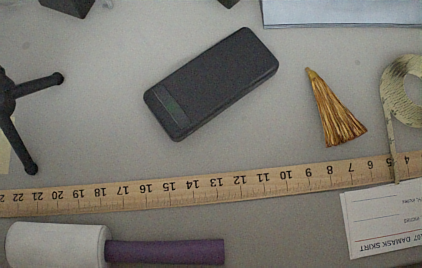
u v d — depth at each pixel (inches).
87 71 17.02
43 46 17.31
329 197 15.89
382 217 15.64
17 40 17.38
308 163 16.23
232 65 16.30
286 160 16.24
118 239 15.25
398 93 16.54
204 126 16.52
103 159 16.05
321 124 16.67
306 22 17.65
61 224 14.15
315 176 15.97
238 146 16.34
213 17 17.84
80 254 13.14
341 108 16.00
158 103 15.80
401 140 16.59
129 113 16.58
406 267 17.83
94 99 16.70
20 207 15.30
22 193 15.44
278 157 16.27
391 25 17.93
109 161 16.04
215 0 18.09
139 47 17.37
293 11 17.47
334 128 15.58
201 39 17.53
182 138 15.99
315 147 16.41
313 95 17.00
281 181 15.89
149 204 15.52
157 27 17.64
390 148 16.44
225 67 16.27
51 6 17.38
